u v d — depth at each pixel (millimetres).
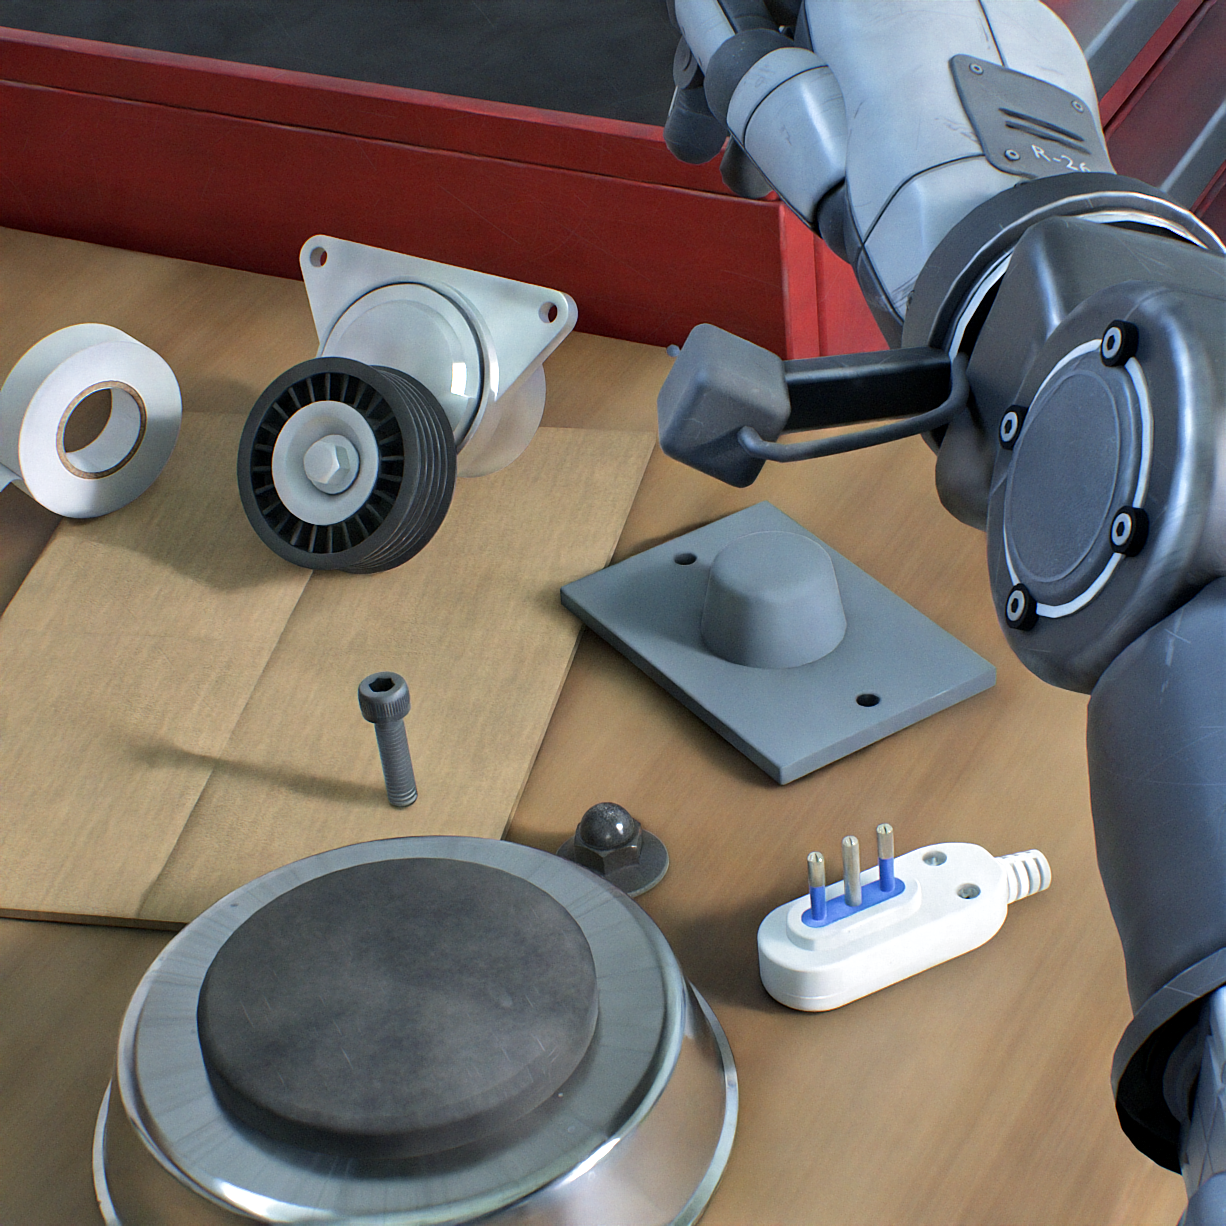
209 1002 742
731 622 889
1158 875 498
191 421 1030
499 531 964
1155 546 518
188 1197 714
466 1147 713
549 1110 720
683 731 884
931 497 967
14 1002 816
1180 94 1309
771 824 849
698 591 922
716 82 687
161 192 1122
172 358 1071
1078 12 1161
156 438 990
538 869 785
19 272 1127
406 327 946
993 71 662
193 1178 714
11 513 1002
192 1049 745
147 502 993
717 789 863
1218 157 1301
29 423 957
